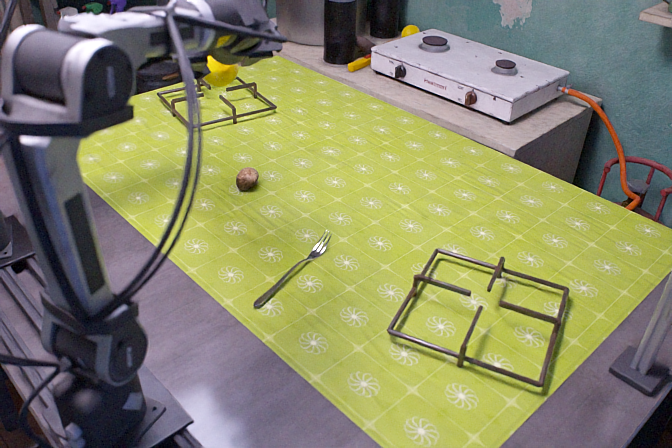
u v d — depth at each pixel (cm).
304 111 147.5
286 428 74.2
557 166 182.2
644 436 126.6
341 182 121.2
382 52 182.8
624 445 74.6
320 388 79.2
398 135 138.7
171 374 80.4
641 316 92.4
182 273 97.2
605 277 99.6
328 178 122.3
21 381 78.5
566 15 180.4
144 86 317.1
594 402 78.8
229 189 117.8
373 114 147.3
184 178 50.5
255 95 152.1
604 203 118.1
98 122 50.0
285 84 160.7
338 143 134.6
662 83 168.4
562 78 173.1
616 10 169.6
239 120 142.4
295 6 202.9
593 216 114.2
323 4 200.4
